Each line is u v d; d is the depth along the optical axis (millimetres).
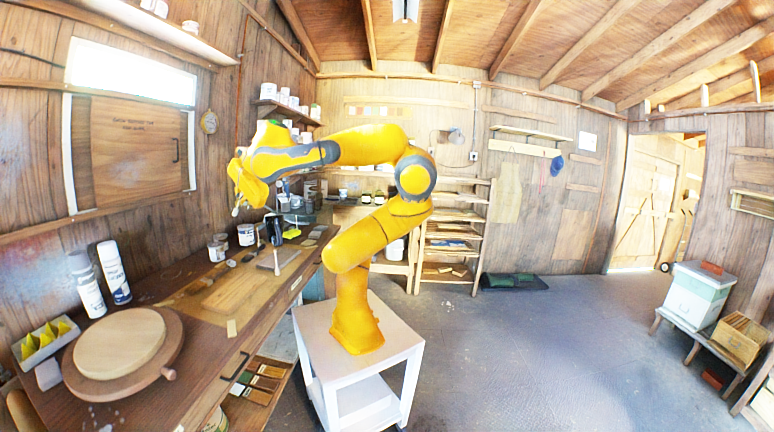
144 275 640
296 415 919
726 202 815
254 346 596
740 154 629
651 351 1049
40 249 246
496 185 2352
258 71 1284
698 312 801
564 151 2255
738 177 674
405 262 2286
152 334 352
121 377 234
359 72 2247
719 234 881
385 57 2160
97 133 409
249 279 747
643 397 724
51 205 285
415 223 610
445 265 2553
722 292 667
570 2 1034
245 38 1069
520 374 1196
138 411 213
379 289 2317
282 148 576
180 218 842
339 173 2503
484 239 2057
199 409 331
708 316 738
